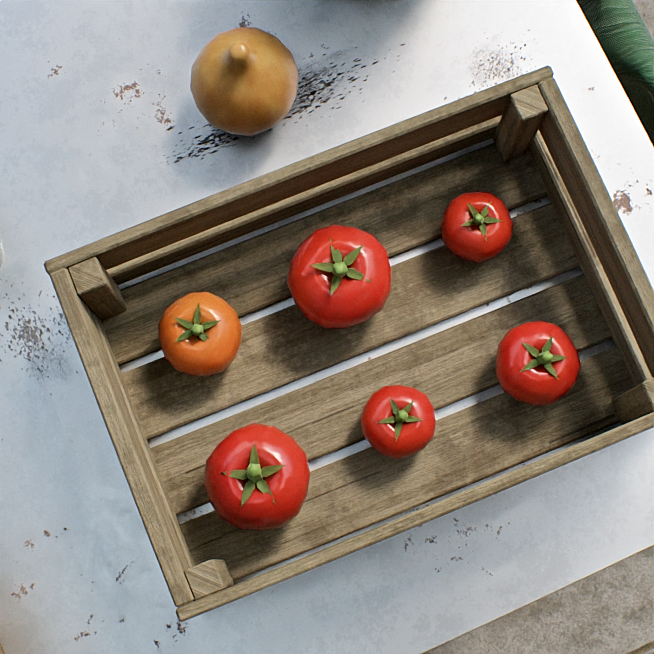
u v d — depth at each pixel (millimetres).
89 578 785
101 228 824
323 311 761
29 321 813
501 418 793
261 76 774
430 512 701
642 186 826
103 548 788
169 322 764
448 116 742
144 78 842
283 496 736
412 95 838
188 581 698
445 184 820
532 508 790
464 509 790
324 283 756
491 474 788
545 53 842
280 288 809
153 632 779
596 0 929
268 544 781
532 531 787
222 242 811
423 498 785
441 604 780
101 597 783
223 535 782
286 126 835
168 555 698
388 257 814
